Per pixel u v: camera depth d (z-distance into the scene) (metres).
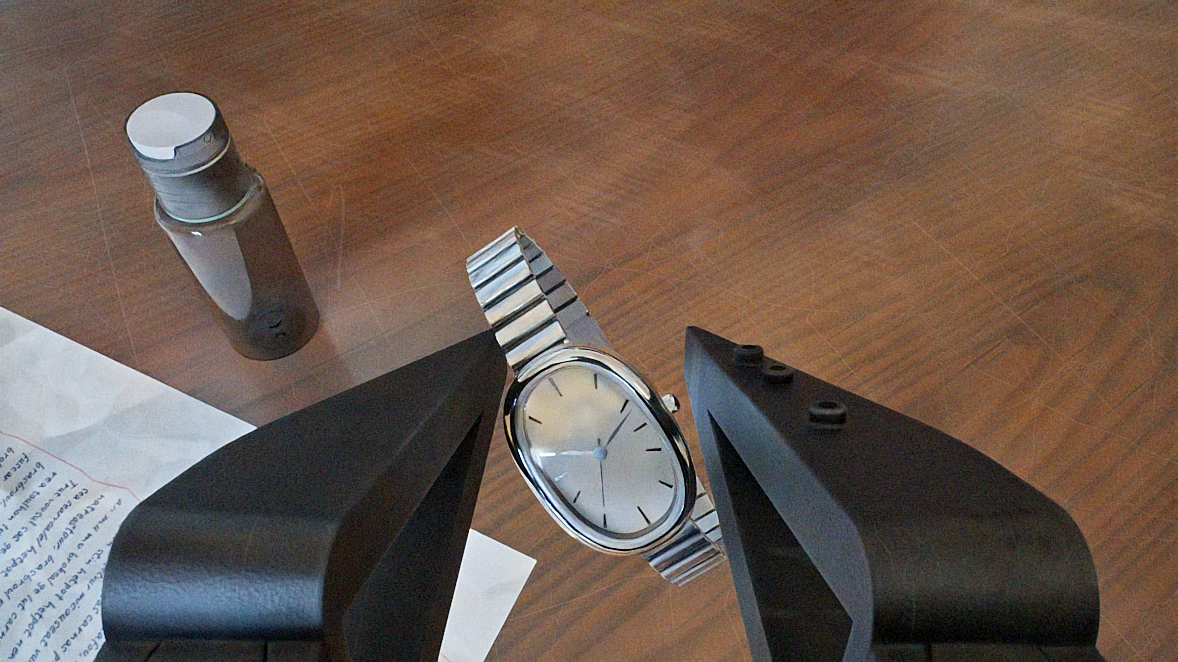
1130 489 0.277
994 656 0.070
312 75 0.408
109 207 0.354
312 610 0.071
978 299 0.325
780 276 0.332
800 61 0.415
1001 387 0.301
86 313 0.320
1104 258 0.338
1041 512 0.073
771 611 0.106
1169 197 0.358
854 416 0.098
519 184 0.363
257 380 0.302
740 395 0.109
